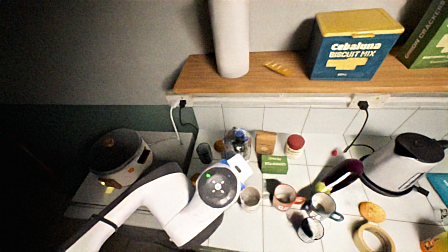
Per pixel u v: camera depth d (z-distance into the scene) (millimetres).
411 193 699
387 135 865
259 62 595
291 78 521
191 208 312
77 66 818
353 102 726
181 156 934
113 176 757
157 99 912
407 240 611
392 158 616
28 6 642
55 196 1797
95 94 946
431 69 475
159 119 1035
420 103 722
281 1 525
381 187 694
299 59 579
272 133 785
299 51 610
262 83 522
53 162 1803
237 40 467
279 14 551
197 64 634
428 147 576
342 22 431
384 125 819
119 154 759
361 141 866
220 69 549
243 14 430
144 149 827
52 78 899
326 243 629
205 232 325
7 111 1190
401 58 504
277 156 806
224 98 822
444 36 417
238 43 474
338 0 506
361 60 438
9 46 786
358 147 847
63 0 610
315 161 828
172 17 600
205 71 599
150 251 1391
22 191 1882
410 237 615
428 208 662
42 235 1572
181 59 718
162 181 341
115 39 690
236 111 883
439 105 717
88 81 881
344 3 510
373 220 639
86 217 795
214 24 452
